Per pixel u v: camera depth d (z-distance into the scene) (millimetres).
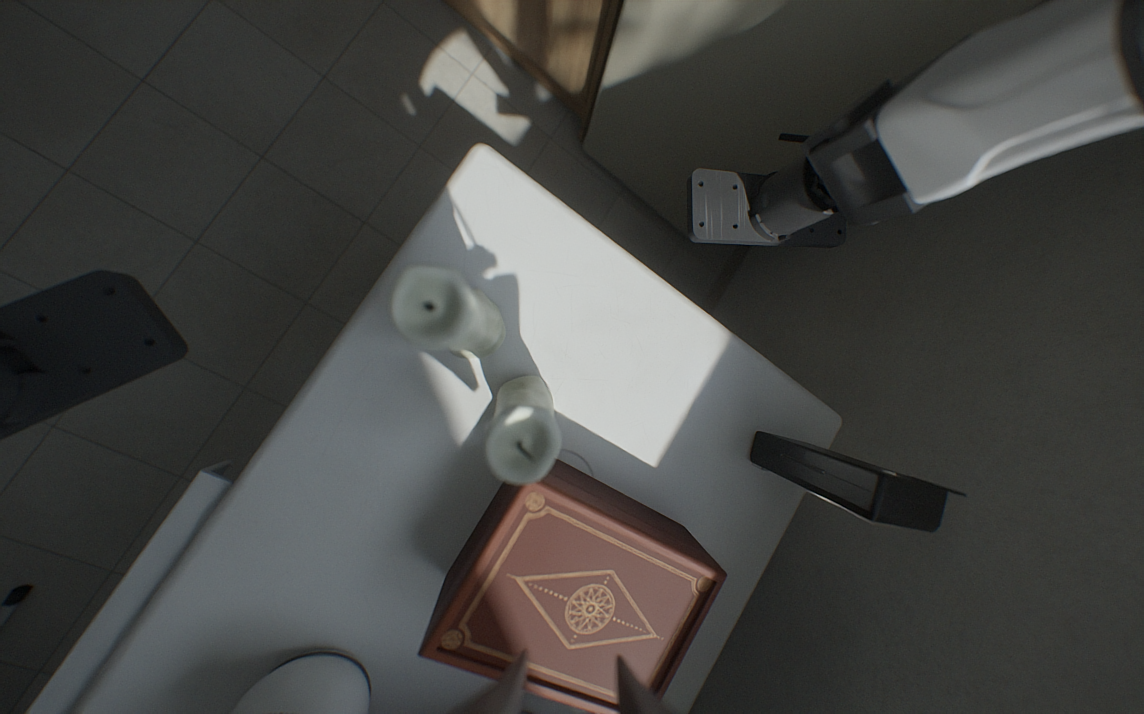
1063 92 110
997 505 327
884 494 209
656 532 242
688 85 680
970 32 419
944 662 302
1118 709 227
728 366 316
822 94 566
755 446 320
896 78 496
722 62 607
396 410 246
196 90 852
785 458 283
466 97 1011
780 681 400
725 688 448
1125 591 248
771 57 559
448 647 198
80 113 801
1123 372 306
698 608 241
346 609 245
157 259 851
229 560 225
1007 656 276
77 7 790
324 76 918
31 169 785
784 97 602
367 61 942
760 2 504
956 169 152
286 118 902
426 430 252
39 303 188
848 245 733
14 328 186
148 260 847
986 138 135
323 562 239
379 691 253
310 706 202
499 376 263
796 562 459
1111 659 238
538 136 1070
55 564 833
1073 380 330
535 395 219
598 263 278
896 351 503
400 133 972
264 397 924
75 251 812
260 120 888
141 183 835
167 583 219
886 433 451
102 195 818
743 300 1007
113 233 827
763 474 333
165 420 872
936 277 514
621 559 224
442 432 255
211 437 899
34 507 818
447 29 988
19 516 812
